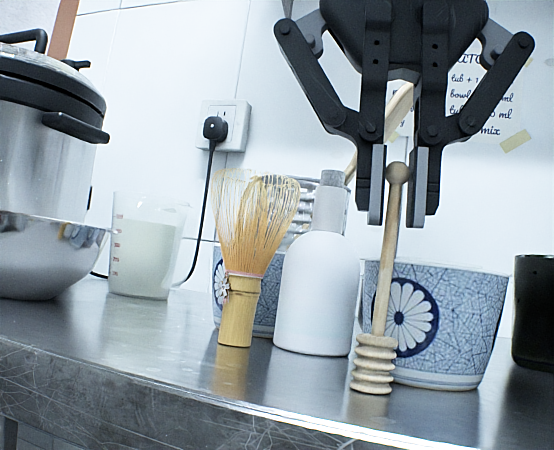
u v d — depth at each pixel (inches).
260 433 7.41
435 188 9.52
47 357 9.00
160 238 23.01
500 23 29.59
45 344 9.52
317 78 9.63
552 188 27.58
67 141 25.09
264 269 13.26
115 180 38.41
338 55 33.18
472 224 29.01
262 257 13.00
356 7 9.56
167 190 36.61
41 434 38.44
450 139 9.48
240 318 13.00
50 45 43.04
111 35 40.48
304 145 33.29
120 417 8.30
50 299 16.96
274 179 26.37
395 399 9.10
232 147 33.80
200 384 8.40
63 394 8.78
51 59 24.31
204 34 37.14
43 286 15.36
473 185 29.23
